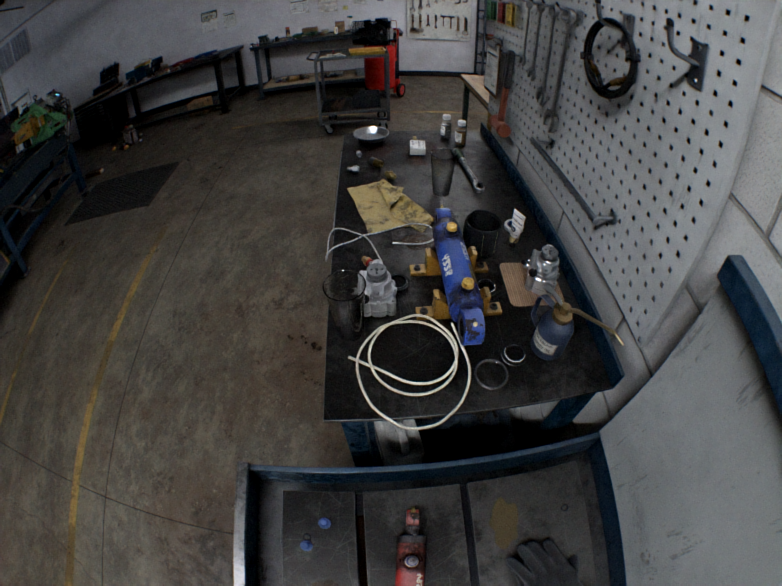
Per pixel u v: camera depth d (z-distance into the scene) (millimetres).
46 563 708
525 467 717
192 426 1534
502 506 597
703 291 450
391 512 603
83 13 3162
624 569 435
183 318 2007
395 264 977
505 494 615
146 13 3786
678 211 483
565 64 776
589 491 651
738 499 220
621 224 679
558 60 806
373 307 830
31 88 3755
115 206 3000
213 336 1920
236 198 2896
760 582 122
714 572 199
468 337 718
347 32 4472
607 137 677
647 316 601
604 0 497
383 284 802
